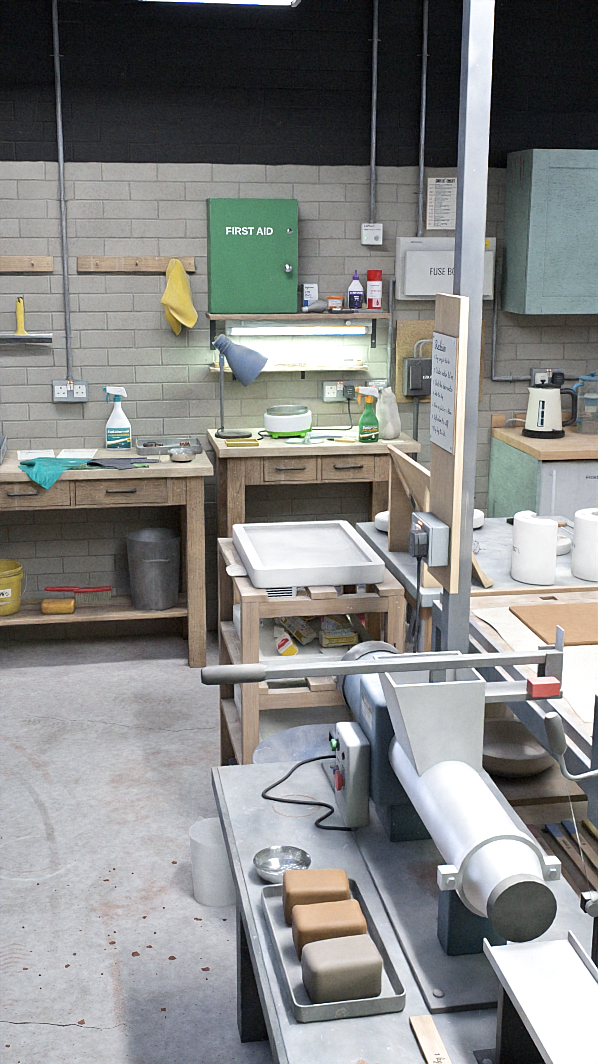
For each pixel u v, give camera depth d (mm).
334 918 1886
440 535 2524
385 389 4905
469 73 2353
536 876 1687
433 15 4925
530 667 2509
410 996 1813
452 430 2464
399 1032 1731
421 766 2009
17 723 4375
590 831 3030
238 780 2527
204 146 4899
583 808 3187
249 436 4968
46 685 4743
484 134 2386
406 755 2089
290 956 1905
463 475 2551
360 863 2196
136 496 4731
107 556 5241
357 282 5081
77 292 4953
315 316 4950
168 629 5367
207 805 3752
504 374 5343
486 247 5106
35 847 3492
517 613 2833
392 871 2145
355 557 3371
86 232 4903
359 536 3533
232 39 4819
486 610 2889
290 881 1997
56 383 4984
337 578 3223
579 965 1619
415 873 2139
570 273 4969
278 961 1882
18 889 3268
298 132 4947
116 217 4908
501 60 5014
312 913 1901
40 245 4885
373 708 2187
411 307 5201
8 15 4662
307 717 3579
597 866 2859
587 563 3161
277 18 4828
